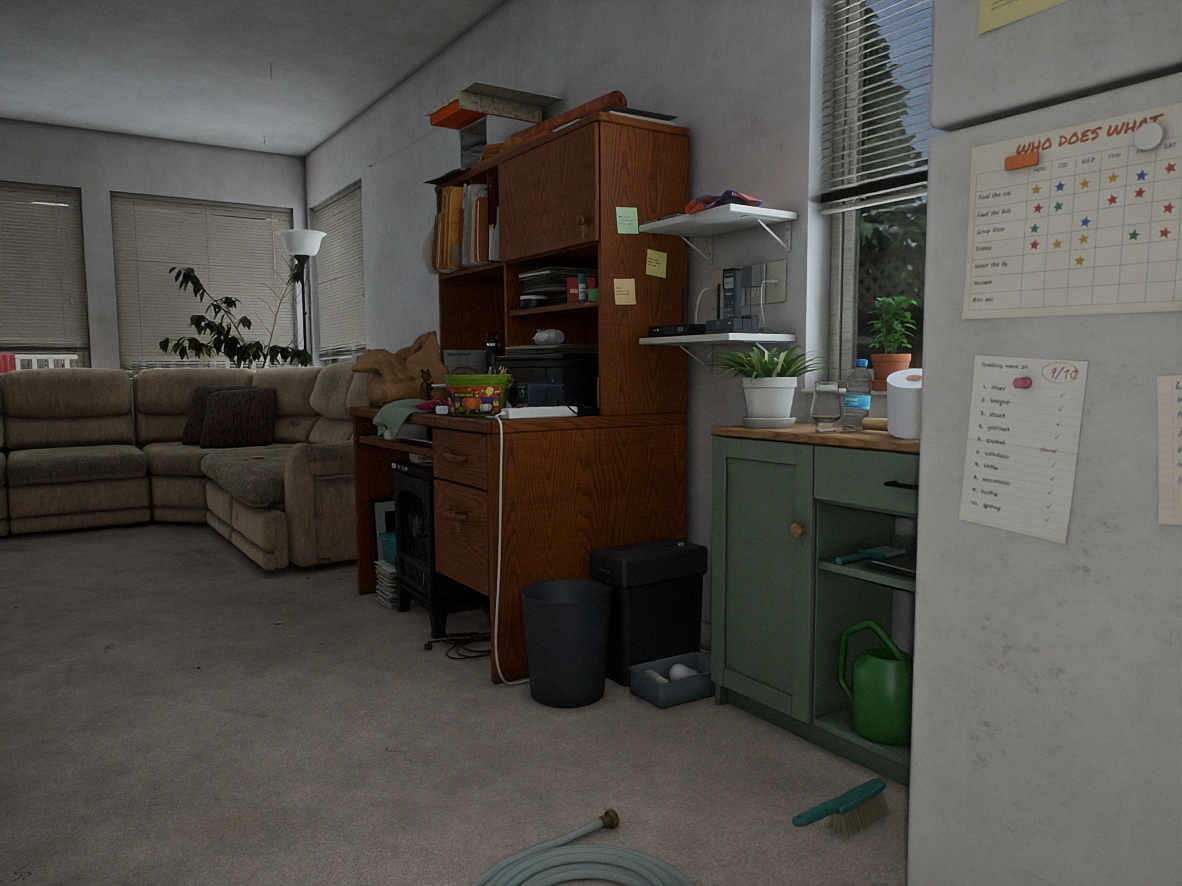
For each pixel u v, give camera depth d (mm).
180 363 5852
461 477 2516
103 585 3563
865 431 1976
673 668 2368
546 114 3368
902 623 2110
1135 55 921
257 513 3729
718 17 2529
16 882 1487
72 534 4697
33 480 4547
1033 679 1055
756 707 2171
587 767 1902
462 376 2488
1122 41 930
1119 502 960
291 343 6256
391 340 4926
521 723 2142
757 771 1878
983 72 1065
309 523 3707
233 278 6005
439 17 3746
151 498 5005
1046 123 1004
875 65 2123
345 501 3813
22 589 3506
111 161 5511
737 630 2156
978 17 1062
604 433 2546
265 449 4905
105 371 5308
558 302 2978
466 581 2528
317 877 1495
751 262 2473
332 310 5958
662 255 2614
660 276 2613
